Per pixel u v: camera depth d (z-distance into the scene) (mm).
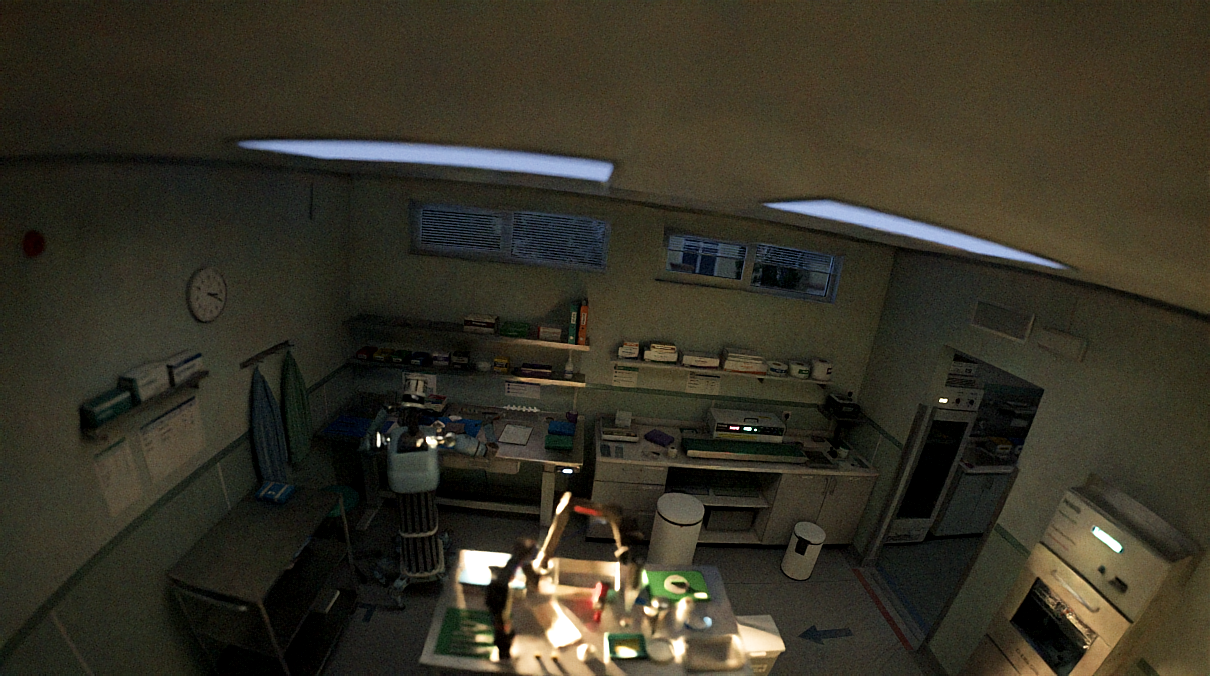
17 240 803
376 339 3612
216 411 2024
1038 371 2226
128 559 1355
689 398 3979
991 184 579
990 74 254
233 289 2089
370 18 314
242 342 2214
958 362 3465
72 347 1109
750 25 284
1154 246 560
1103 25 143
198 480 1878
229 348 2105
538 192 3364
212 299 1900
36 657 738
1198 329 1251
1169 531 1290
